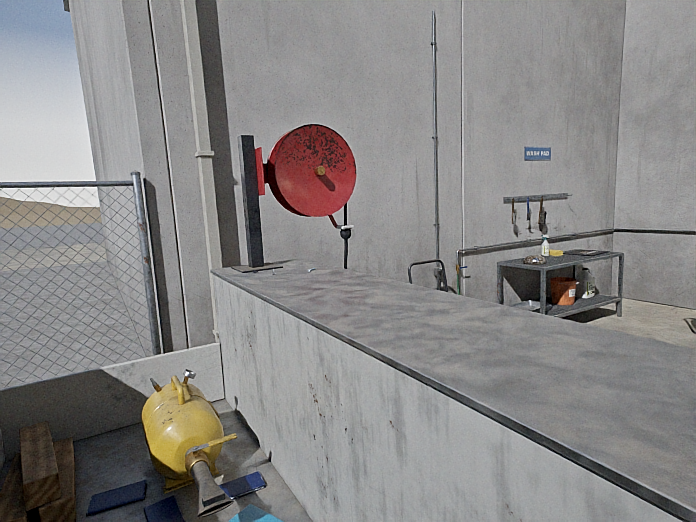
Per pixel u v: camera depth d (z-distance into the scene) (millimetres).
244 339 1840
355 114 4036
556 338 952
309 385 1291
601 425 604
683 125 5532
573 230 5909
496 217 5131
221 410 2146
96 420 1977
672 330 4920
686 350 858
